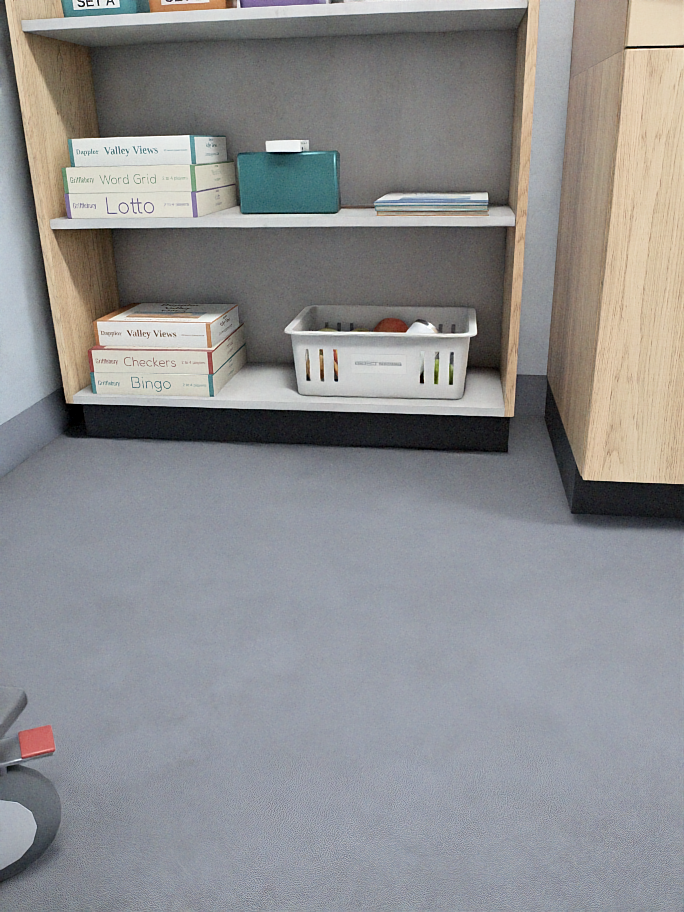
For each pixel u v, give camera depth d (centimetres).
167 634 104.4
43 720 89.1
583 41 137.7
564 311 151.8
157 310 173.4
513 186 149.5
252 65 162.4
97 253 173.8
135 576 118.5
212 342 162.1
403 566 119.9
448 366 154.0
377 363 155.8
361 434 165.7
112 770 81.8
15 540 130.0
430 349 152.9
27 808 67.1
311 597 112.2
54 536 131.1
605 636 102.0
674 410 117.4
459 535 128.8
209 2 137.6
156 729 87.4
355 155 166.2
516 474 151.4
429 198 149.5
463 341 151.4
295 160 147.1
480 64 156.1
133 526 134.0
